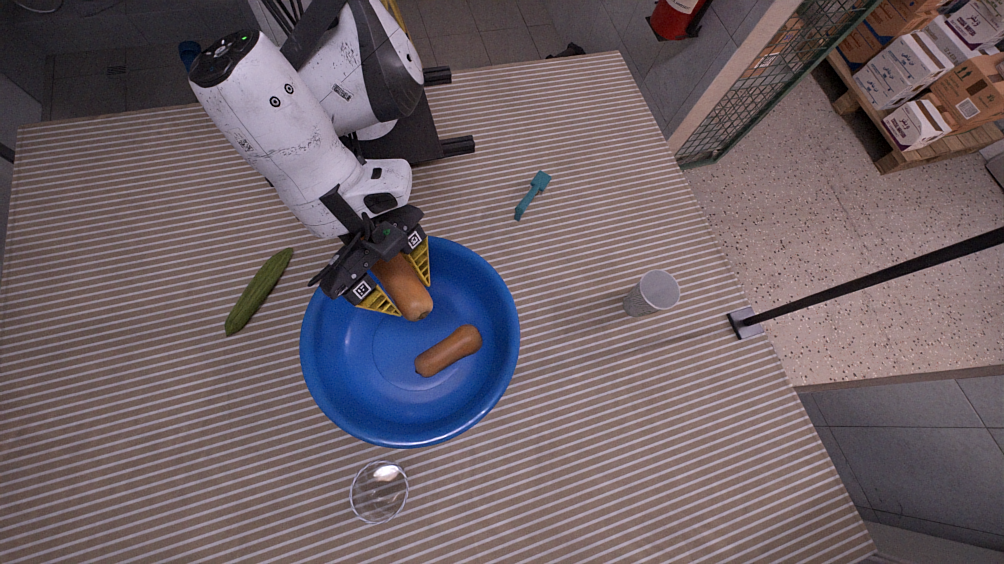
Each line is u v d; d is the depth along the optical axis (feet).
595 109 3.297
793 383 5.718
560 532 2.180
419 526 2.112
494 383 2.079
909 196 7.275
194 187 2.635
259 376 2.277
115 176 2.597
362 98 1.280
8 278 2.302
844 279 6.459
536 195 2.931
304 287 2.488
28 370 2.151
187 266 2.448
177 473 2.068
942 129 6.665
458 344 2.289
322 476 2.140
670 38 4.427
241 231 2.567
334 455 2.182
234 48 1.001
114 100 6.030
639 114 3.335
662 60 5.198
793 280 6.336
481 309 2.523
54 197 2.501
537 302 2.637
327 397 1.939
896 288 6.518
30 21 5.725
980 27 6.556
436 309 2.528
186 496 2.038
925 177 7.495
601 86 3.397
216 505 2.039
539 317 2.602
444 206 2.808
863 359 5.988
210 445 2.129
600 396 2.468
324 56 1.226
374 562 2.034
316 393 1.925
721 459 2.420
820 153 7.391
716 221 6.563
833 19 8.897
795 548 2.293
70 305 2.291
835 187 7.138
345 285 1.494
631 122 3.293
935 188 7.424
